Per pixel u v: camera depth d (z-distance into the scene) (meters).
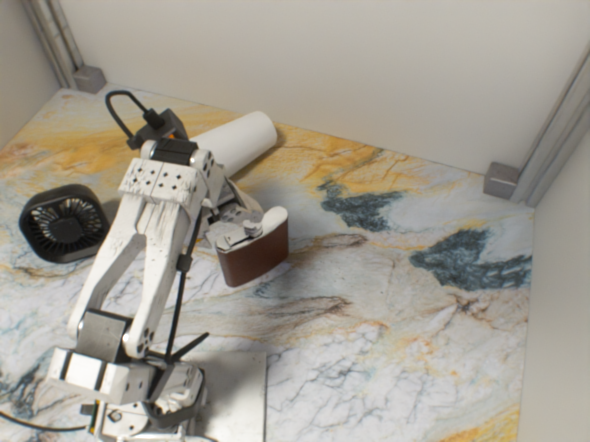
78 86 0.805
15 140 0.743
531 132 0.599
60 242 0.583
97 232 0.596
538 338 0.500
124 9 0.675
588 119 0.509
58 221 0.556
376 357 0.527
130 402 0.273
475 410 0.490
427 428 0.480
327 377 0.514
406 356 0.527
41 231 0.563
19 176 0.695
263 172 0.695
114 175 0.694
